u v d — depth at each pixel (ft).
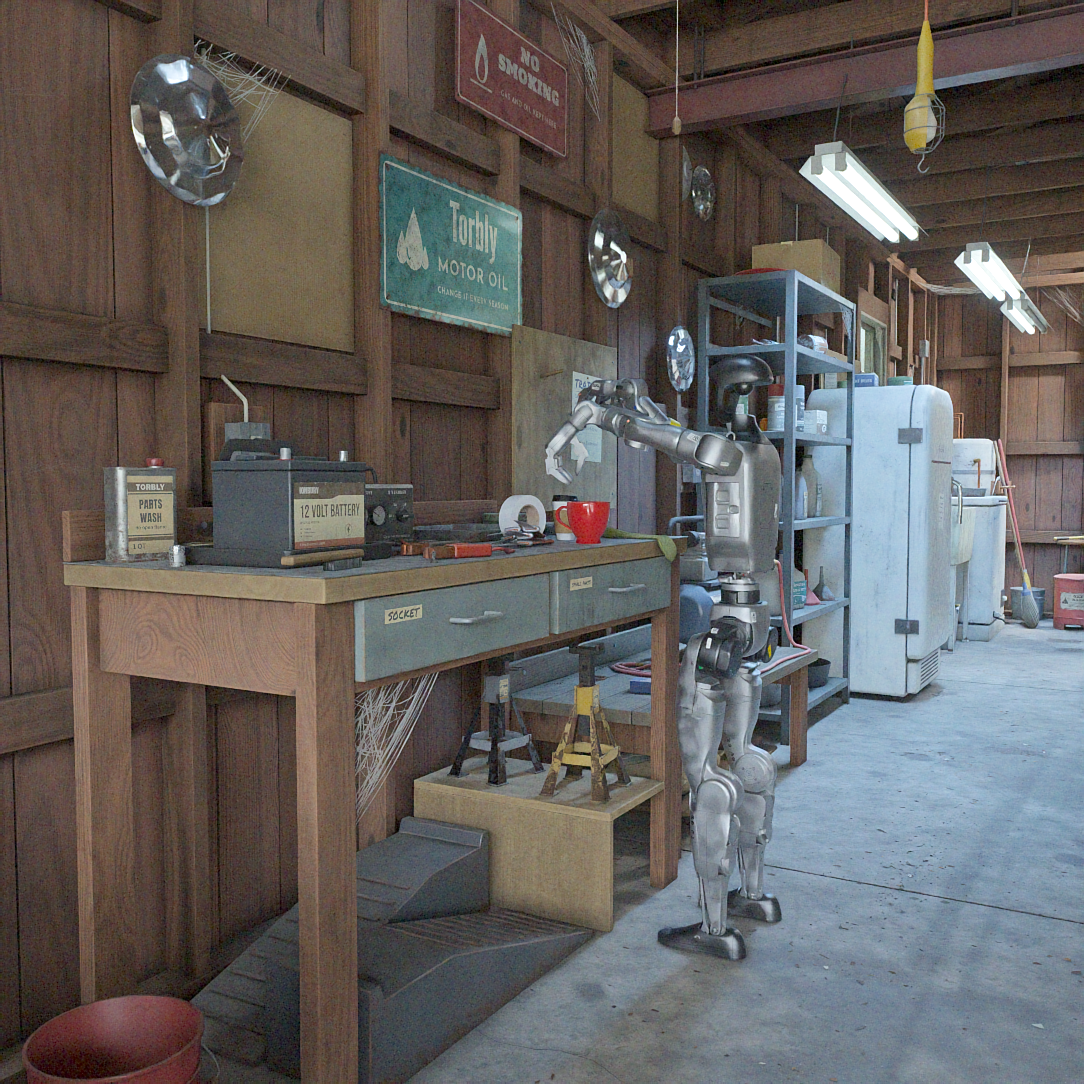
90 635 6.104
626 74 12.850
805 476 15.928
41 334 6.166
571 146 11.809
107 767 6.227
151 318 7.017
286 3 7.995
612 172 12.017
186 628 5.789
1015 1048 6.477
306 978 5.354
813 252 14.964
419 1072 6.217
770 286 14.250
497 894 8.641
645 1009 6.959
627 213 12.708
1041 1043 6.535
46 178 6.335
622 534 8.718
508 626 6.661
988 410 27.729
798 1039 6.583
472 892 8.332
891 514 16.525
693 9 12.704
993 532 23.171
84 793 6.155
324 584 5.175
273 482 5.830
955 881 9.189
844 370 16.113
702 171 14.906
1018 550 25.169
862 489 16.728
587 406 8.172
